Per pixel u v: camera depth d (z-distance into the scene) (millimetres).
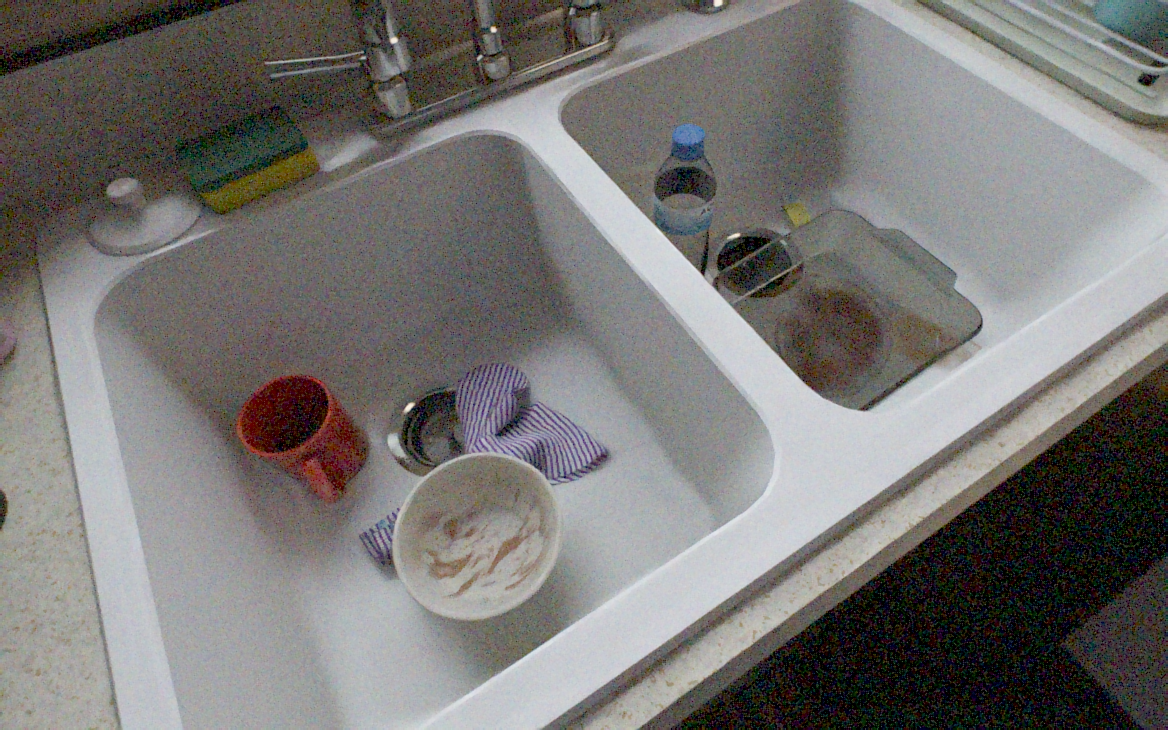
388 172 526
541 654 317
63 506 375
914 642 1143
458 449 631
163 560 368
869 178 723
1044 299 599
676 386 485
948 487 365
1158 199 485
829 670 1122
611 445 592
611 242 469
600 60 589
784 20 647
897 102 648
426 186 557
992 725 879
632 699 312
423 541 516
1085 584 975
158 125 518
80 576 352
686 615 324
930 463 368
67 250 477
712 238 730
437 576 507
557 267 608
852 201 746
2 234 499
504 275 685
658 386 518
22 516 372
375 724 469
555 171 509
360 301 612
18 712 316
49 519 371
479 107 556
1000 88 554
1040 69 570
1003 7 622
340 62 483
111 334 458
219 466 507
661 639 319
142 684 315
